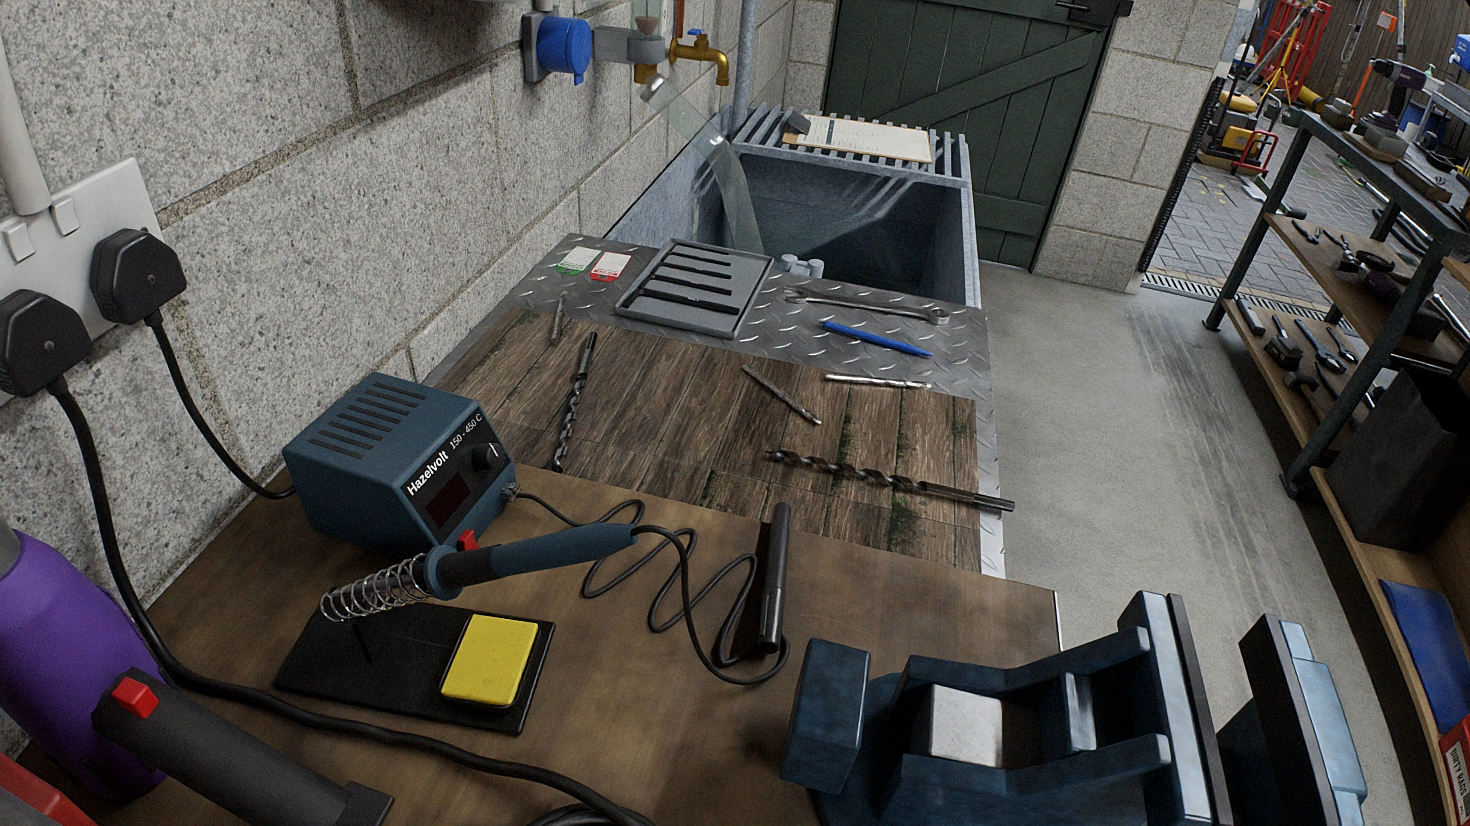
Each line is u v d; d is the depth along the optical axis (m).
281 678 0.435
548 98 0.919
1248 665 0.359
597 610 0.501
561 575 0.522
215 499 0.523
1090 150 2.629
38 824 0.131
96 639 0.322
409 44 0.625
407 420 0.512
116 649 0.335
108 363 0.412
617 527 0.361
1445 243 1.523
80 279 0.373
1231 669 1.539
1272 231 3.685
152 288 0.398
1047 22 2.439
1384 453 1.648
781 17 2.410
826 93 2.794
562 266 0.979
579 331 0.857
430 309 0.763
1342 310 1.913
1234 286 2.630
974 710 0.379
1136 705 0.338
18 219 0.329
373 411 0.517
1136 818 0.324
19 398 0.358
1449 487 1.540
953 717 0.375
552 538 0.371
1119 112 2.524
